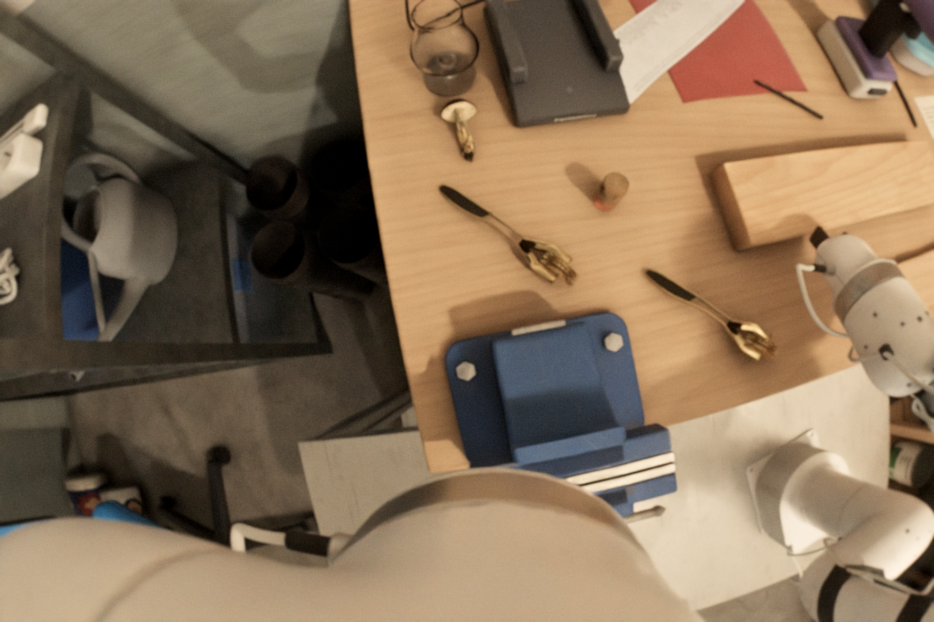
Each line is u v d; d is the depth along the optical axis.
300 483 1.299
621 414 0.403
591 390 0.345
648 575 0.057
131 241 0.690
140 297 0.754
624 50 0.451
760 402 0.536
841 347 0.405
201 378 1.352
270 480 1.306
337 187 1.030
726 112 0.438
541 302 0.431
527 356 0.357
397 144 0.456
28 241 0.383
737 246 0.414
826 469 0.438
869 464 0.509
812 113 0.428
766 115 0.435
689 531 0.525
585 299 0.429
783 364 0.409
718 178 0.414
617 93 0.421
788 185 0.389
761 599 1.154
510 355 0.358
